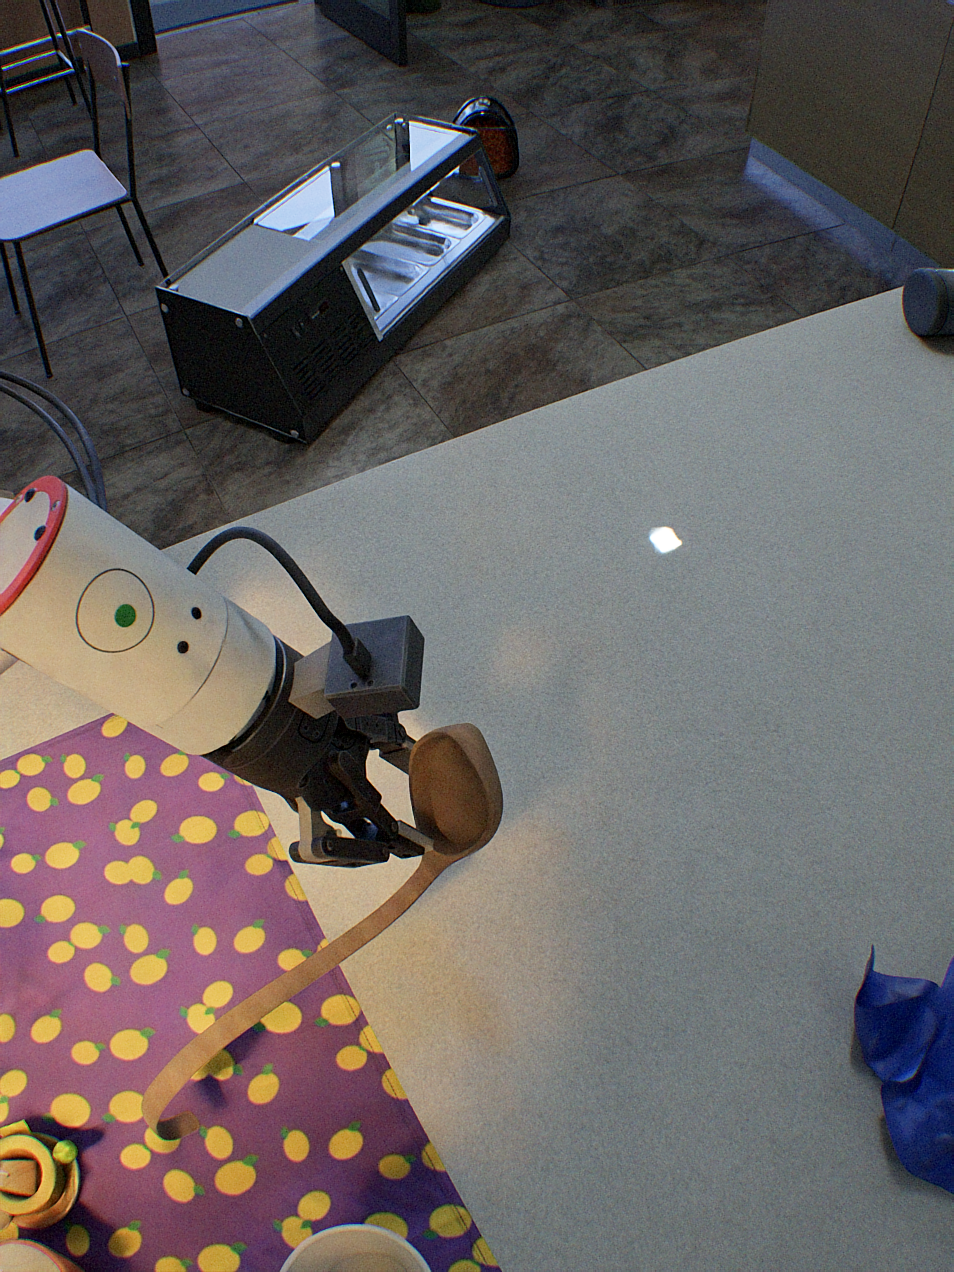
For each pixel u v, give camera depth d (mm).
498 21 4283
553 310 2775
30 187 2461
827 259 2974
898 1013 595
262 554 900
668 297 2819
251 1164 585
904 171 2766
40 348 2563
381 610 859
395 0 3674
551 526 916
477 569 885
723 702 797
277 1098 612
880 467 964
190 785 756
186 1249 550
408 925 688
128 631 422
